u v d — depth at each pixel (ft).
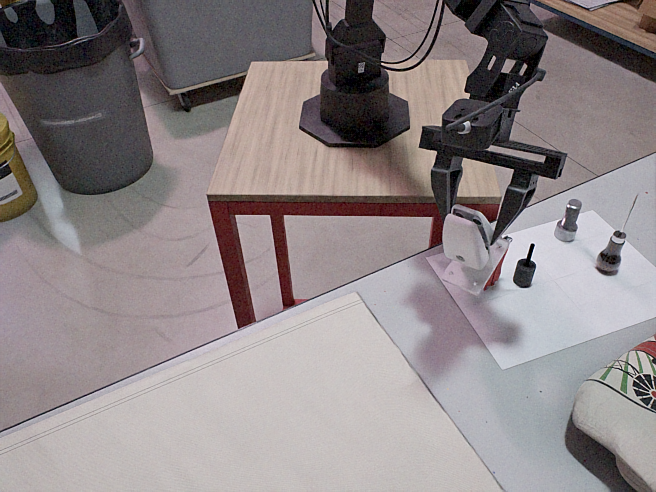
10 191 7.479
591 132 8.730
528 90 9.741
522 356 2.314
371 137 3.266
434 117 3.453
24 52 6.386
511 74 1.855
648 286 2.562
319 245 7.116
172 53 8.772
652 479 1.740
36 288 6.759
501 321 2.449
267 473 1.986
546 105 9.359
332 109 3.277
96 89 7.008
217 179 3.076
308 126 3.378
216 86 10.271
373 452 2.027
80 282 6.803
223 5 8.653
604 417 1.874
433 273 2.674
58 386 5.747
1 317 6.447
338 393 2.208
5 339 6.214
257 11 8.987
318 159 3.177
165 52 8.721
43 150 7.628
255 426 2.119
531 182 1.899
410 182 2.992
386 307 2.534
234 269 3.380
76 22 7.879
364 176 3.045
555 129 8.828
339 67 3.163
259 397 2.208
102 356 5.998
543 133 8.760
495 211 2.949
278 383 2.251
